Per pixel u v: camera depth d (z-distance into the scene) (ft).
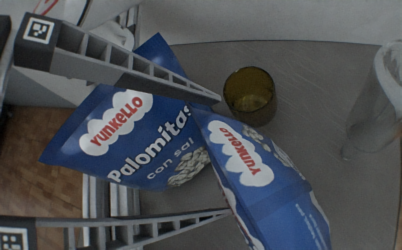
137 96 0.698
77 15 1.192
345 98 1.175
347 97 1.172
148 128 0.773
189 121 0.877
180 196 1.317
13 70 4.579
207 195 1.266
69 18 1.196
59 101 6.421
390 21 1.563
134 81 0.441
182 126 0.845
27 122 7.777
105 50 0.400
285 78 1.347
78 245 1.435
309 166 1.130
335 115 1.166
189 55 1.666
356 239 0.911
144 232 0.384
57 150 0.684
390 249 0.817
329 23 1.883
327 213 1.014
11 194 6.793
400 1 1.324
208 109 0.985
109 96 0.681
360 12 1.624
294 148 1.191
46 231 5.552
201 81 1.547
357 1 1.530
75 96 5.611
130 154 0.795
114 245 0.327
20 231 0.223
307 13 1.858
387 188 0.933
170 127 0.816
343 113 1.153
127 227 0.332
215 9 2.102
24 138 7.503
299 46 1.387
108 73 0.407
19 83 5.491
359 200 0.974
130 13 1.934
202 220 0.442
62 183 5.902
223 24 2.289
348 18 1.742
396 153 0.969
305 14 1.877
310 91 1.264
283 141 1.225
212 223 1.200
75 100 5.961
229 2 1.977
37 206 6.018
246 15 2.092
